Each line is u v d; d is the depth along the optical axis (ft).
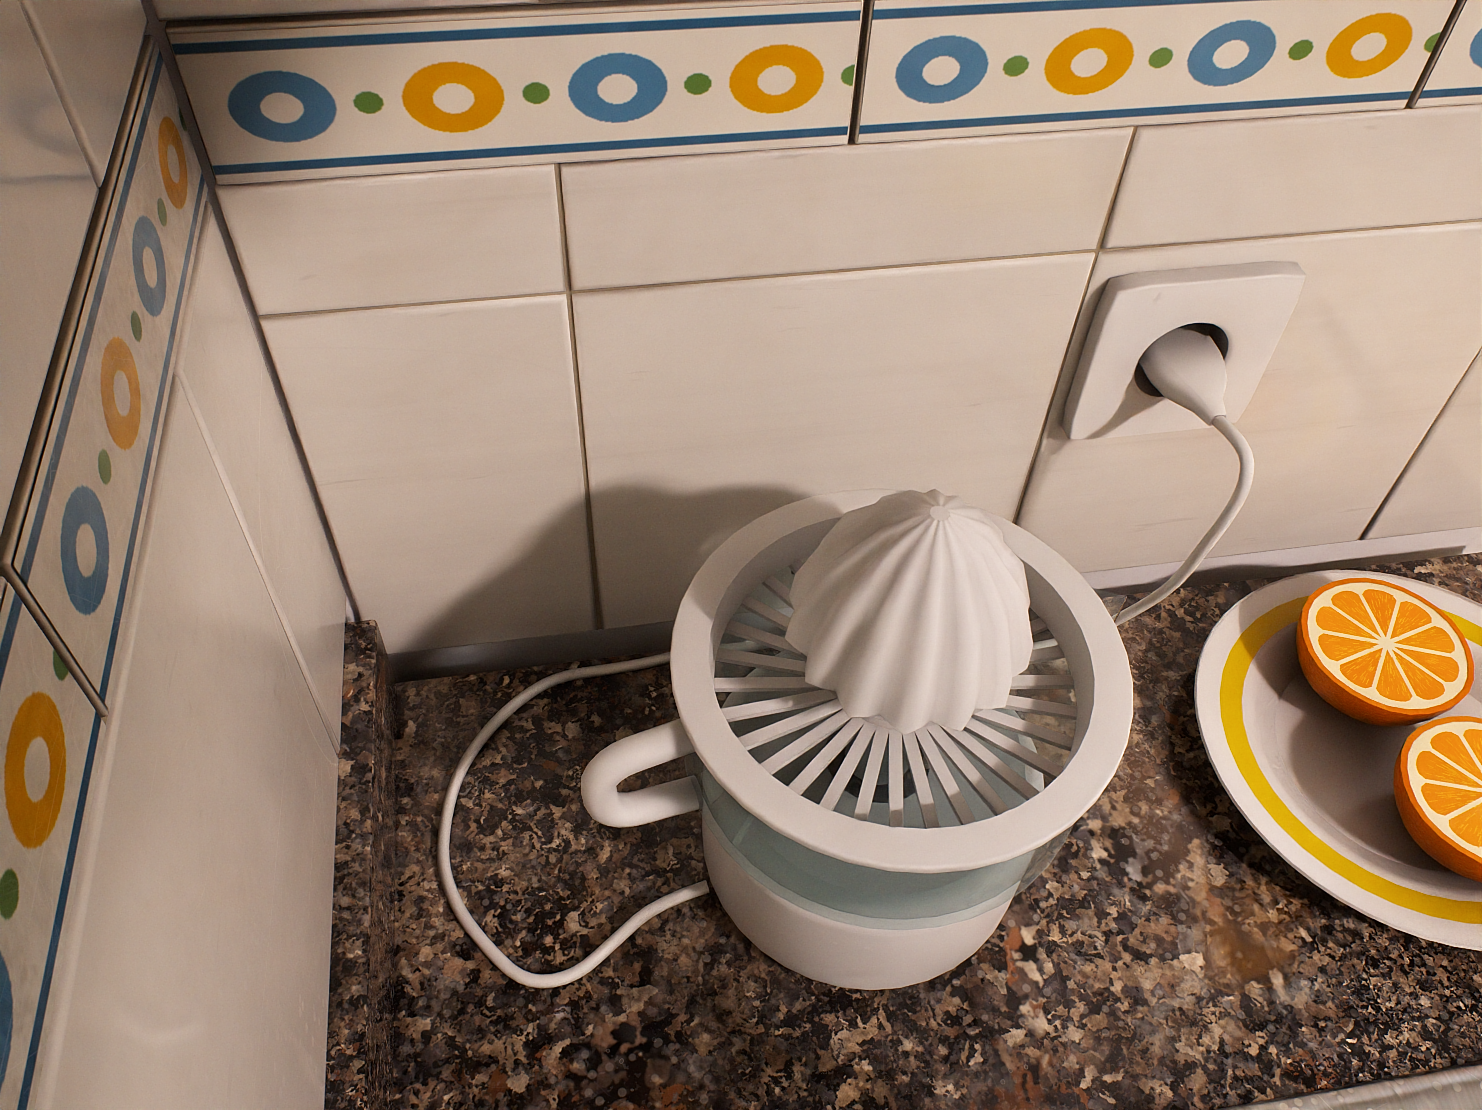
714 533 1.783
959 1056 1.516
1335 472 1.931
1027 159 1.383
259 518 1.296
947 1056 1.515
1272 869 1.696
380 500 1.615
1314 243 1.555
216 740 1.062
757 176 1.339
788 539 1.459
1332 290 1.624
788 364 1.556
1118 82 1.325
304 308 1.367
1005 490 1.823
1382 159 1.471
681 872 1.663
